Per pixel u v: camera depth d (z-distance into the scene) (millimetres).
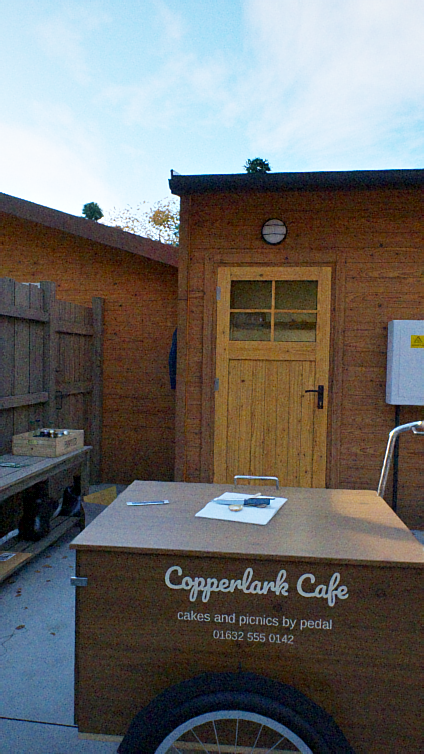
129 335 5298
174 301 5222
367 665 1295
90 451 5259
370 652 1293
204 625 1328
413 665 1285
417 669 1285
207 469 4299
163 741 1259
